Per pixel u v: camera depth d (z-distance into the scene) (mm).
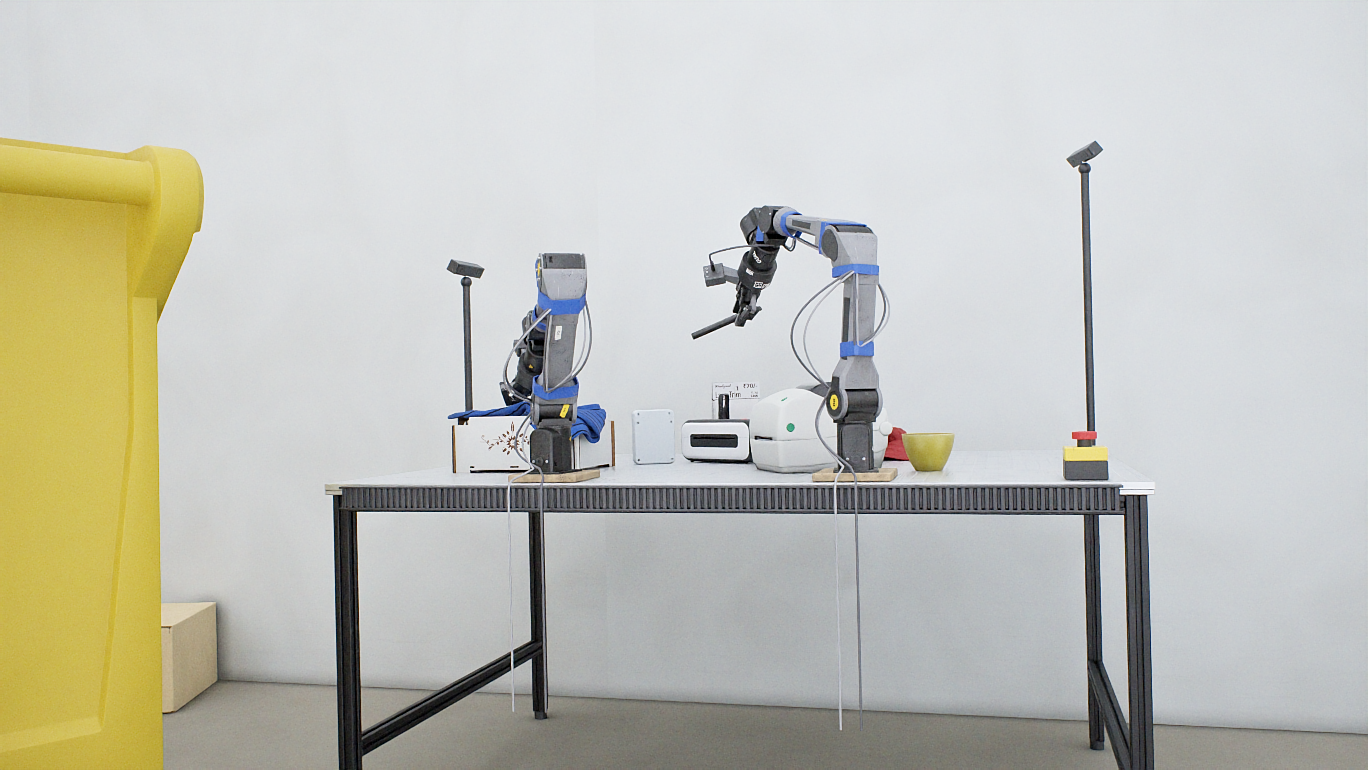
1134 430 2989
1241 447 2923
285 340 3633
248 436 3668
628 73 3341
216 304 3698
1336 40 2866
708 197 3280
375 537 3553
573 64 3384
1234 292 2927
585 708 3256
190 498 3724
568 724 3100
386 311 3542
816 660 3203
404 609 3528
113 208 1857
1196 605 2951
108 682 1833
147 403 1874
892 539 3148
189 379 3725
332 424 3591
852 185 3175
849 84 3177
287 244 3631
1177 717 2963
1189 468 2955
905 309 3139
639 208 3333
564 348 2084
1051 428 3041
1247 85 2919
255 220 3661
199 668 3524
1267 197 2907
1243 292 2922
